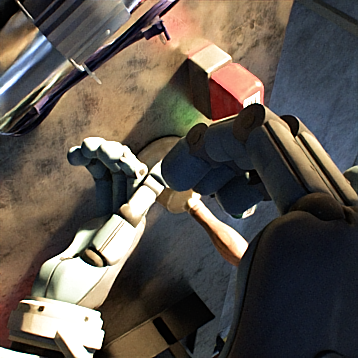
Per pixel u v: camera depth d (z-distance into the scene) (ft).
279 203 0.419
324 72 8.195
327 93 8.687
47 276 1.131
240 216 1.854
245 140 0.479
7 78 1.018
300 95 8.184
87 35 1.034
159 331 2.454
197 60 1.503
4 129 1.089
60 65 1.050
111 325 2.301
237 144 0.498
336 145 10.251
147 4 1.313
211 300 2.853
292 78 7.730
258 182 0.590
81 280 1.109
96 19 1.023
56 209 1.589
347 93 9.138
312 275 0.359
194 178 0.553
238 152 0.505
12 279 1.670
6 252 1.571
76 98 1.363
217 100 1.481
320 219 0.385
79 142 1.470
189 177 0.549
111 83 1.405
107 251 1.140
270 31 1.689
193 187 0.597
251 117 0.482
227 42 1.592
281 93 7.803
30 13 1.005
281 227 0.376
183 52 1.501
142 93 1.503
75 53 1.046
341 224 0.380
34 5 1.007
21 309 1.087
